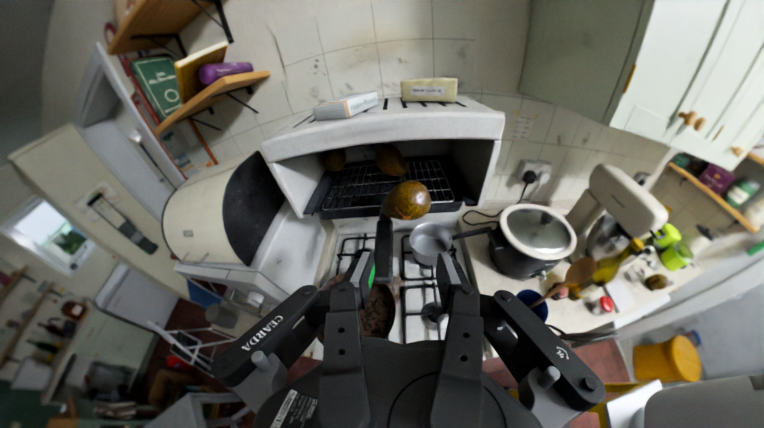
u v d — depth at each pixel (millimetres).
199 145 524
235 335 472
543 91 300
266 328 57
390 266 268
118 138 504
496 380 857
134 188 685
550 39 212
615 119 154
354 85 431
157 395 565
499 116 214
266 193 436
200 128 472
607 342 735
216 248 327
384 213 332
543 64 265
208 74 228
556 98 268
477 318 56
